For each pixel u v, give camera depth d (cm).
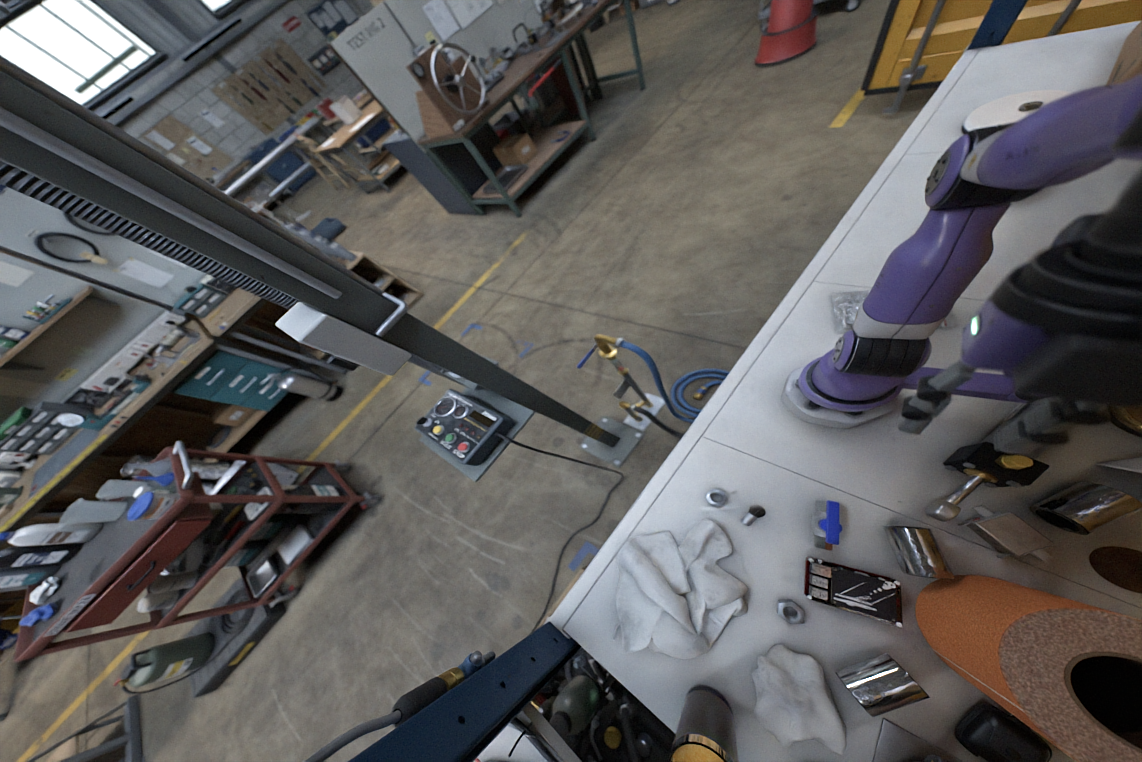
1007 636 29.8
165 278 230.6
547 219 289.1
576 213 276.5
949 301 31.6
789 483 53.7
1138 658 26.8
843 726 38.5
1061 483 42.7
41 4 494.0
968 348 16.2
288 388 245.6
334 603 179.3
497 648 138.5
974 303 56.3
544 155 306.3
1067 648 28.3
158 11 562.7
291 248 39.0
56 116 25.3
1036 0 144.3
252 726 162.5
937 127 76.6
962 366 17.9
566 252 255.2
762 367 64.6
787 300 69.6
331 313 45.3
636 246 228.3
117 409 204.0
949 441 48.8
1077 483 42.2
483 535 165.9
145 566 128.4
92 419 198.6
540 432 183.2
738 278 183.6
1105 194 56.9
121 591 126.7
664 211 235.2
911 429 22.5
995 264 58.0
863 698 37.4
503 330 238.0
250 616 183.6
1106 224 11.5
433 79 216.0
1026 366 14.3
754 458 57.4
